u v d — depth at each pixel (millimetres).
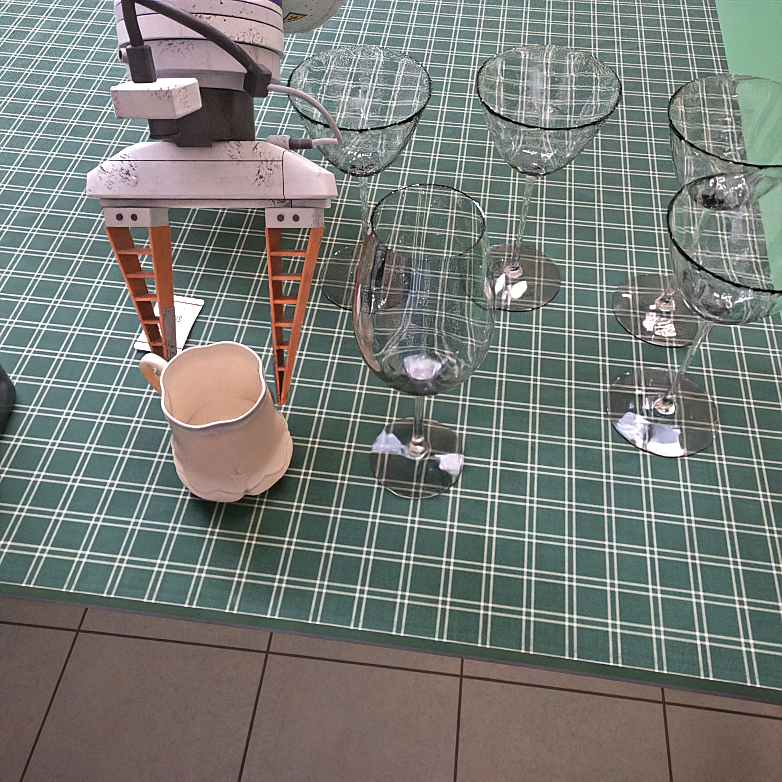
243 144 466
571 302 648
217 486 508
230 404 559
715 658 472
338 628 491
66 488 540
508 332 628
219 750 1100
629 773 1085
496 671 1165
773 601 494
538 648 474
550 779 1079
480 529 522
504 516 528
